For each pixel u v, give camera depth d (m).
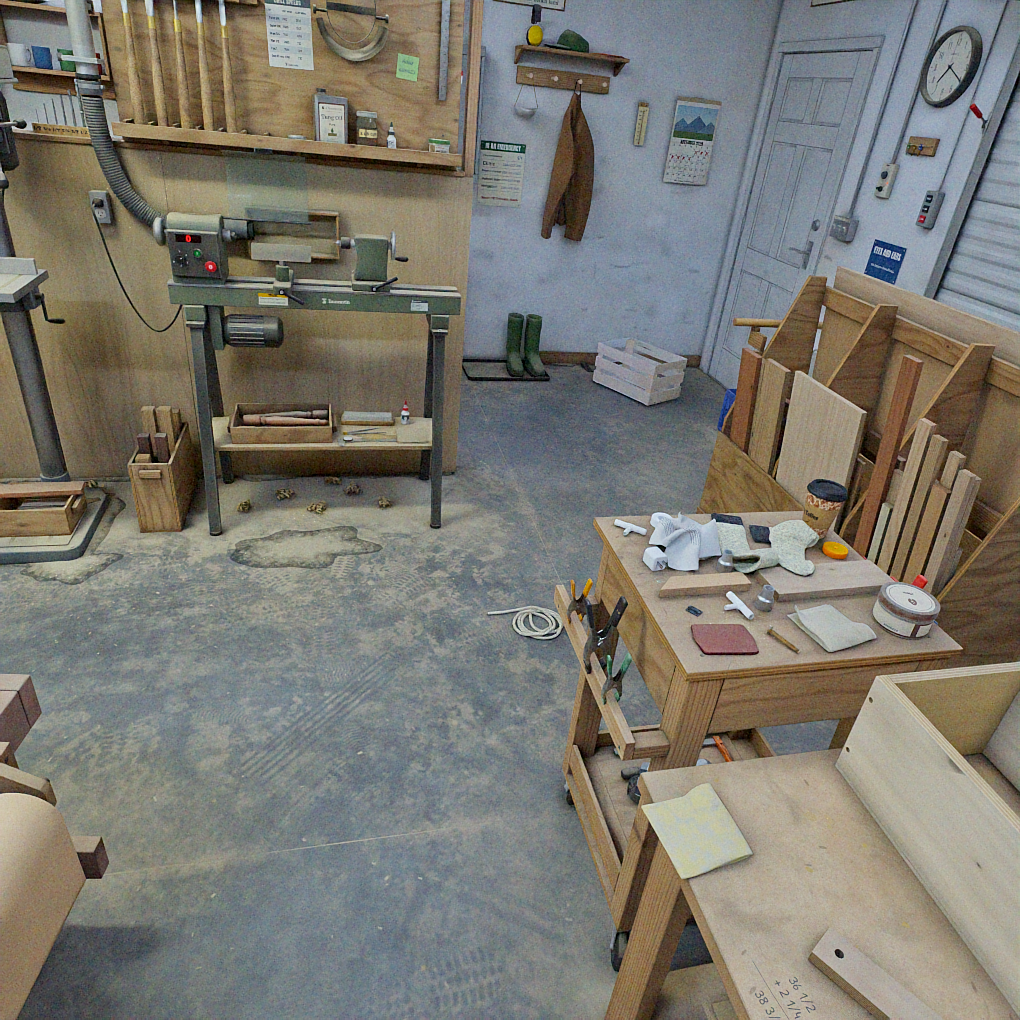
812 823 1.097
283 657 2.315
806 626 1.273
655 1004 1.298
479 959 1.570
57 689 2.106
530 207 4.600
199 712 2.085
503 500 3.356
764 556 1.392
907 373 1.905
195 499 3.091
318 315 3.021
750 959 0.909
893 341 2.455
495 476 3.559
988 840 0.917
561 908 1.688
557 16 4.106
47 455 2.776
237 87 2.562
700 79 4.442
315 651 2.354
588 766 1.805
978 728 1.210
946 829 0.981
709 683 1.188
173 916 1.583
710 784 1.116
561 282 4.892
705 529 1.463
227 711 2.099
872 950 0.935
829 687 1.265
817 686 1.256
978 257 3.010
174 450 2.820
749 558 1.445
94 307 2.816
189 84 2.526
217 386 2.920
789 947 0.928
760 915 0.961
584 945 1.619
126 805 1.805
